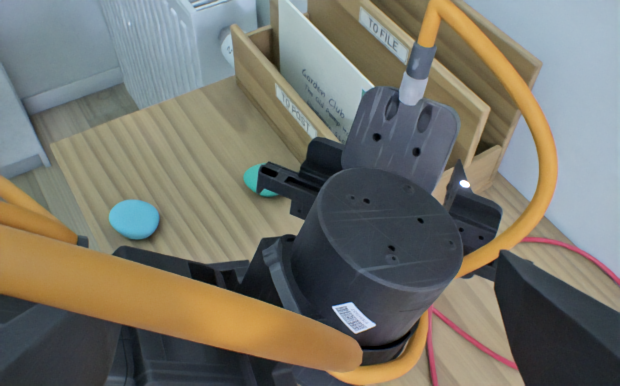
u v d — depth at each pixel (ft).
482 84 1.620
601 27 1.354
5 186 0.785
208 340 0.238
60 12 5.141
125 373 0.656
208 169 1.829
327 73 1.651
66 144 1.872
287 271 0.781
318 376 0.903
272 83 1.766
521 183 1.821
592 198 1.596
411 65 0.849
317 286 0.735
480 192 1.809
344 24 1.834
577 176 1.610
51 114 5.669
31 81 5.451
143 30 3.522
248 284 0.855
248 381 0.768
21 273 0.204
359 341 0.765
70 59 5.511
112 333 0.385
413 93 0.869
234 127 1.942
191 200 1.754
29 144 4.922
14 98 4.550
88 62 5.638
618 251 1.596
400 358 0.811
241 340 0.244
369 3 1.695
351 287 0.699
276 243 0.801
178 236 1.675
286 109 1.757
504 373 1.461
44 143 5.441
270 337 0.253
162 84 3.740
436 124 0.879
